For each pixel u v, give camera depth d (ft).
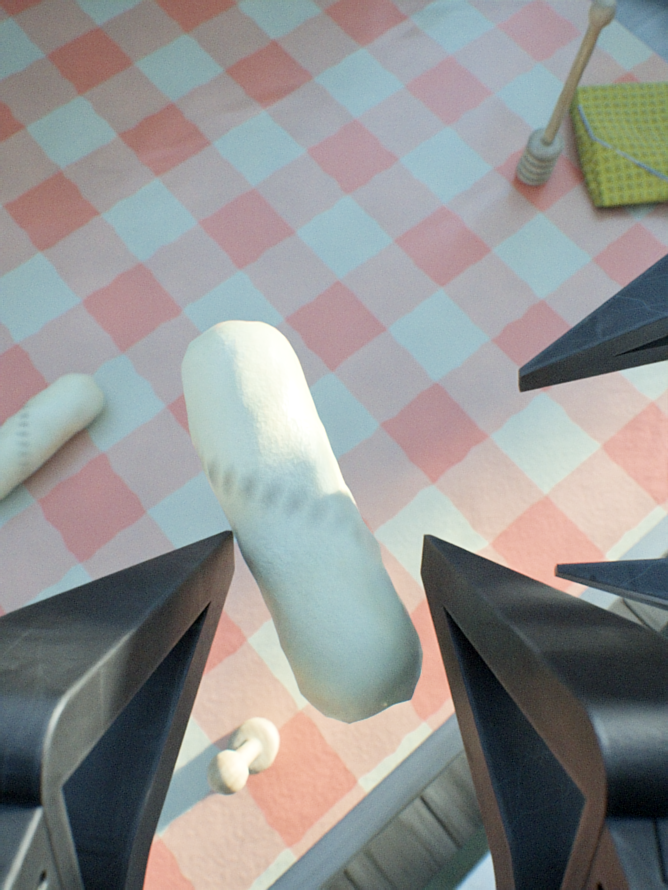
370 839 0.985
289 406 0.448
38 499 1.121
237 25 1.450
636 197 1.301
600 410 1.196
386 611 0.414
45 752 0.220
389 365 1.212
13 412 1.167
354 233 1.295
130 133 1.354
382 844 3.310
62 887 0.240
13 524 1.108
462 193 1.330
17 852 0.208
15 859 0.206
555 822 0.320
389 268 1.274
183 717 0.379
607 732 0.224
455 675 0.394
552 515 1.135
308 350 1.217
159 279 1.254
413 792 1.005
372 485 1.143
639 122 1.346
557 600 0.334
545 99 1.408
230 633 1.063
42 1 1.458
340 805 0.994
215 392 0.449
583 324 0.412
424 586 0.468
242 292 1.250
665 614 3.684
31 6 1.452
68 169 1.324
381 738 1.024
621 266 1.288
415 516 1.128
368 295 1.255
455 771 3.418
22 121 1.359
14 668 0.249
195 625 0.406
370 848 3.304
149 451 1.152
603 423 1.188
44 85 1.388
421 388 1.200
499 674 0.318
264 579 0.427
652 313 0.391
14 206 1.295
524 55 1.445
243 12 1.462
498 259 1.286
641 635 0.290
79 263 1.260
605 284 1.275
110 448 1.152
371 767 1.011
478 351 1.225
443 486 1.146
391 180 1.335
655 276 0.393
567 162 1.359
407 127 1.376
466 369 1.213
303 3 1.473
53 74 1.397
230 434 0.440
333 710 0.408
